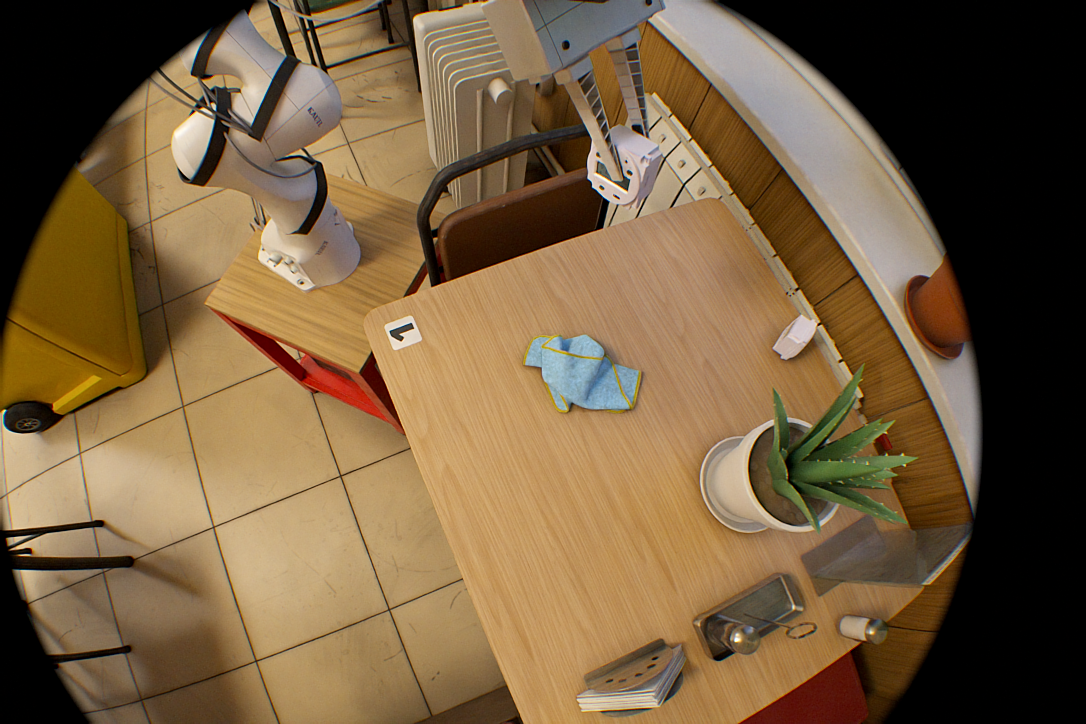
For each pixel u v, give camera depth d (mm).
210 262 1547
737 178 849
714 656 565
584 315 685
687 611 582
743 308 694
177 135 497
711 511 599
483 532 604
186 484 1352
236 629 1251
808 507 428
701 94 824
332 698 1212
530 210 726
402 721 1201
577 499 617
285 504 1344
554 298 691
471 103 1068
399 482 1366
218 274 1535
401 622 1268
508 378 658
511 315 683
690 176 841
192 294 1515
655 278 703
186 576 1284
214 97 487
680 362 669
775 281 709
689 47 687
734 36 702
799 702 795
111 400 1415
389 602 1281
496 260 805
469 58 1013
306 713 1199
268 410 1414
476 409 646
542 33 247
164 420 1401
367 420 1411
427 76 1167
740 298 698
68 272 1132
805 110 653
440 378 656
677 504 617
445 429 638
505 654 567
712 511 599
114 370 1306
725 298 698
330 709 1204
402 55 1828
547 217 759
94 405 1410
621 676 530
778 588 589
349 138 1694
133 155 1693
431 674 1235
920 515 716
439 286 693
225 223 1590
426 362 662
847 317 741
